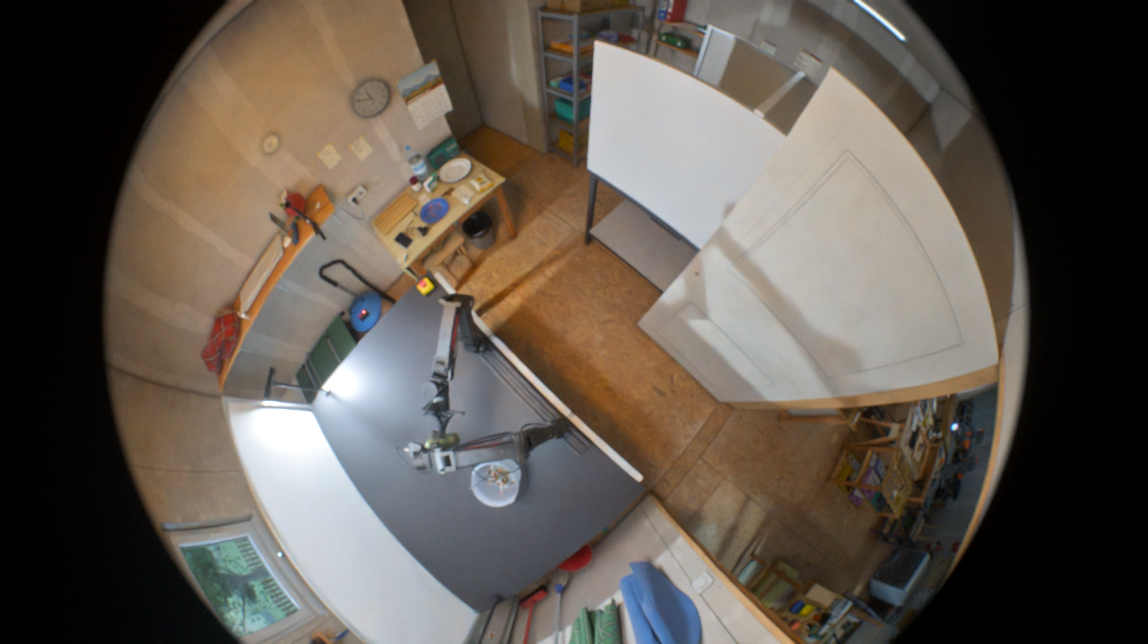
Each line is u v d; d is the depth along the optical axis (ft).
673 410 6.409
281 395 5.467
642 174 4.065
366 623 1.331
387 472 3.702
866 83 2.315
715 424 6.251
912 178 0.674
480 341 3.854
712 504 5.607
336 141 3.430
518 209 8.173
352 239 5.327
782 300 2.690
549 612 3.739
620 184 4.657
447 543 3.358
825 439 5.823
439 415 2.933
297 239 3.282
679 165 3.382
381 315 6.182
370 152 4.243
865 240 1.363
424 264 7.702
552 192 8.347
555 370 6.766
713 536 5.302
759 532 5.173
